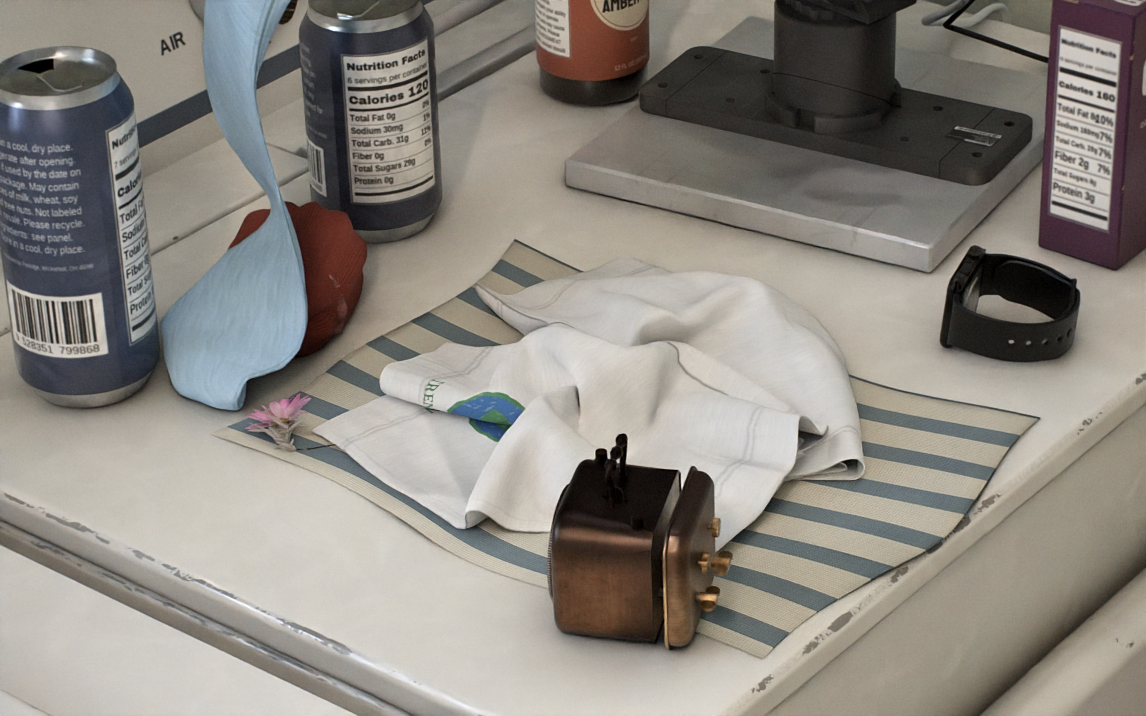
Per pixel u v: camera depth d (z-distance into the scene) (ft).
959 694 4.617
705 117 5.410
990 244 5.137
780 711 4.194
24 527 4.559
